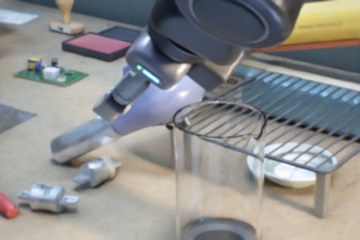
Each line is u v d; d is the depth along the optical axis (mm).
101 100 556
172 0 414
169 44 451
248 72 1145
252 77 1121
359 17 1020
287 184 942
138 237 866
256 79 1128
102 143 982
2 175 999
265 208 918
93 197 946
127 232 875
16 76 1310
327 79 1108
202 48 429
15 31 1526
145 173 999
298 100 1095
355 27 1028
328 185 887
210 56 434
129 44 1405
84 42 1418
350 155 899
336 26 1043
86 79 1294
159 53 473
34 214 912
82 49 1391
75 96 1230
